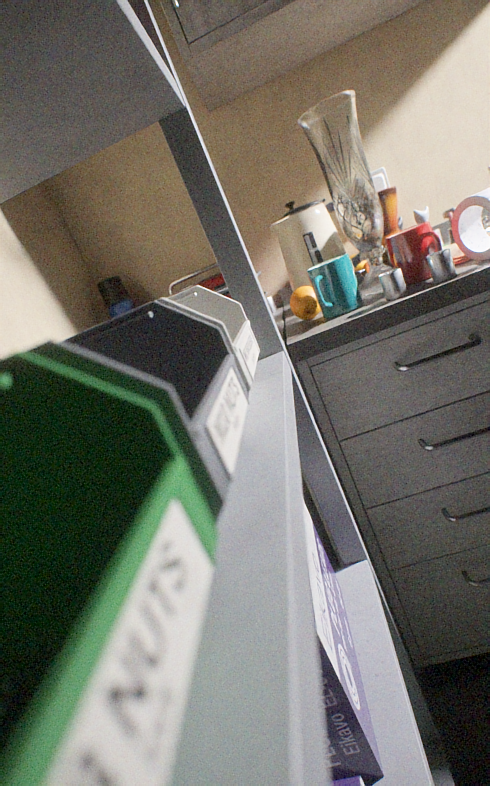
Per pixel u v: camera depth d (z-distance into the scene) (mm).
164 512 124
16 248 992
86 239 1292
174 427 174
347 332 723
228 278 582
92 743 72
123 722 81
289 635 152
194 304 473
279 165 1191
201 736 130
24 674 179
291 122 1157
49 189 1256
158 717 91
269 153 1184
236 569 198
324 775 130
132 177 1229
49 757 63
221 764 120
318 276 756
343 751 414
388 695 491
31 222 1096
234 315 474
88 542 167
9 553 172
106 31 330
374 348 758
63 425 152
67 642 184
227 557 209
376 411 793
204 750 126
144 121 512
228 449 216
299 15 871
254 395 453
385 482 836
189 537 137
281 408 380
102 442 153
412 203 1195
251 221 1241
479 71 1091
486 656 1010
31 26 294
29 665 183
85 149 520
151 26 501
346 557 704
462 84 1102
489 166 1069
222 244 569
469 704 957
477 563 876
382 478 834
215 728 131
